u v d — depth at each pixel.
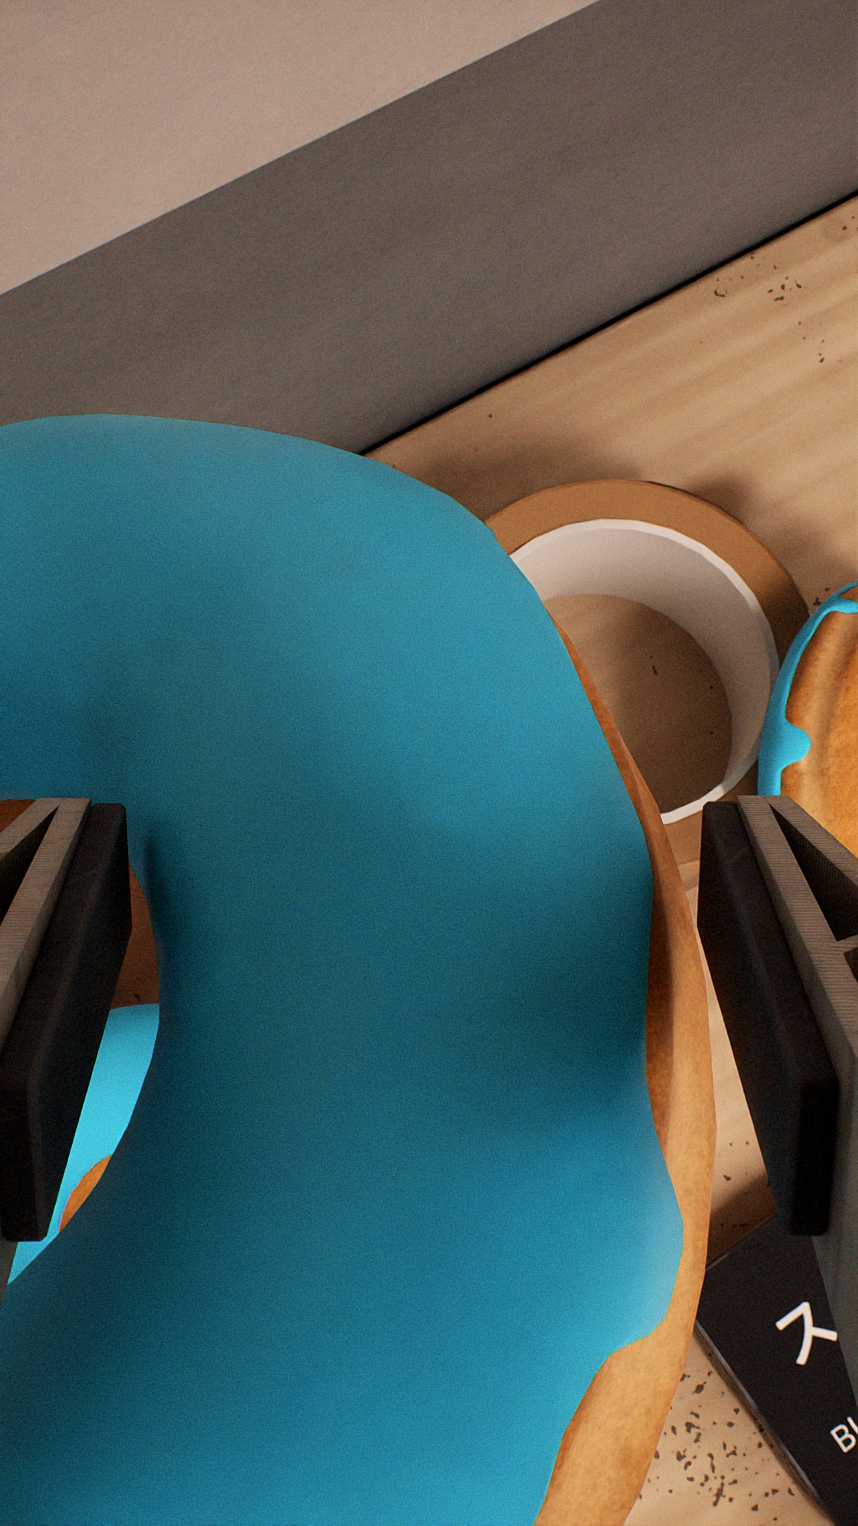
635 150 0.510
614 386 0.597
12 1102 0.092
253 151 0.412
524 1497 0.100
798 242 0.612
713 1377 0.529
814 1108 0.093
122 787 0.125
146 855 0.122
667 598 0.569
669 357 0.600
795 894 0.107
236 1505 0.095
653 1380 0.113
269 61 0.386
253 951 0.109
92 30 0.348
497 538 0.530
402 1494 0.097
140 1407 0.098
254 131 0.405
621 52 0.460
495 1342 0.099
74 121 0.369
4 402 0.449
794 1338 0.517
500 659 0.118
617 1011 0.108
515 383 0.595
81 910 0.108
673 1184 0.115
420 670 0.115
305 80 0.399
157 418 0.142
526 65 0.441
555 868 0.110
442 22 0.407
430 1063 0.103
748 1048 0.105
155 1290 0.101
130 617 0.126
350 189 0.448
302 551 0.123
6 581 0.133
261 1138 0.103
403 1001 0.105
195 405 0.504
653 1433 0.113
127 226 0.411
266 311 0.479
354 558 0.122
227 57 0.377
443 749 0.112
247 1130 0.103
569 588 0.574
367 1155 0.101
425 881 0.108
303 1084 0.103
